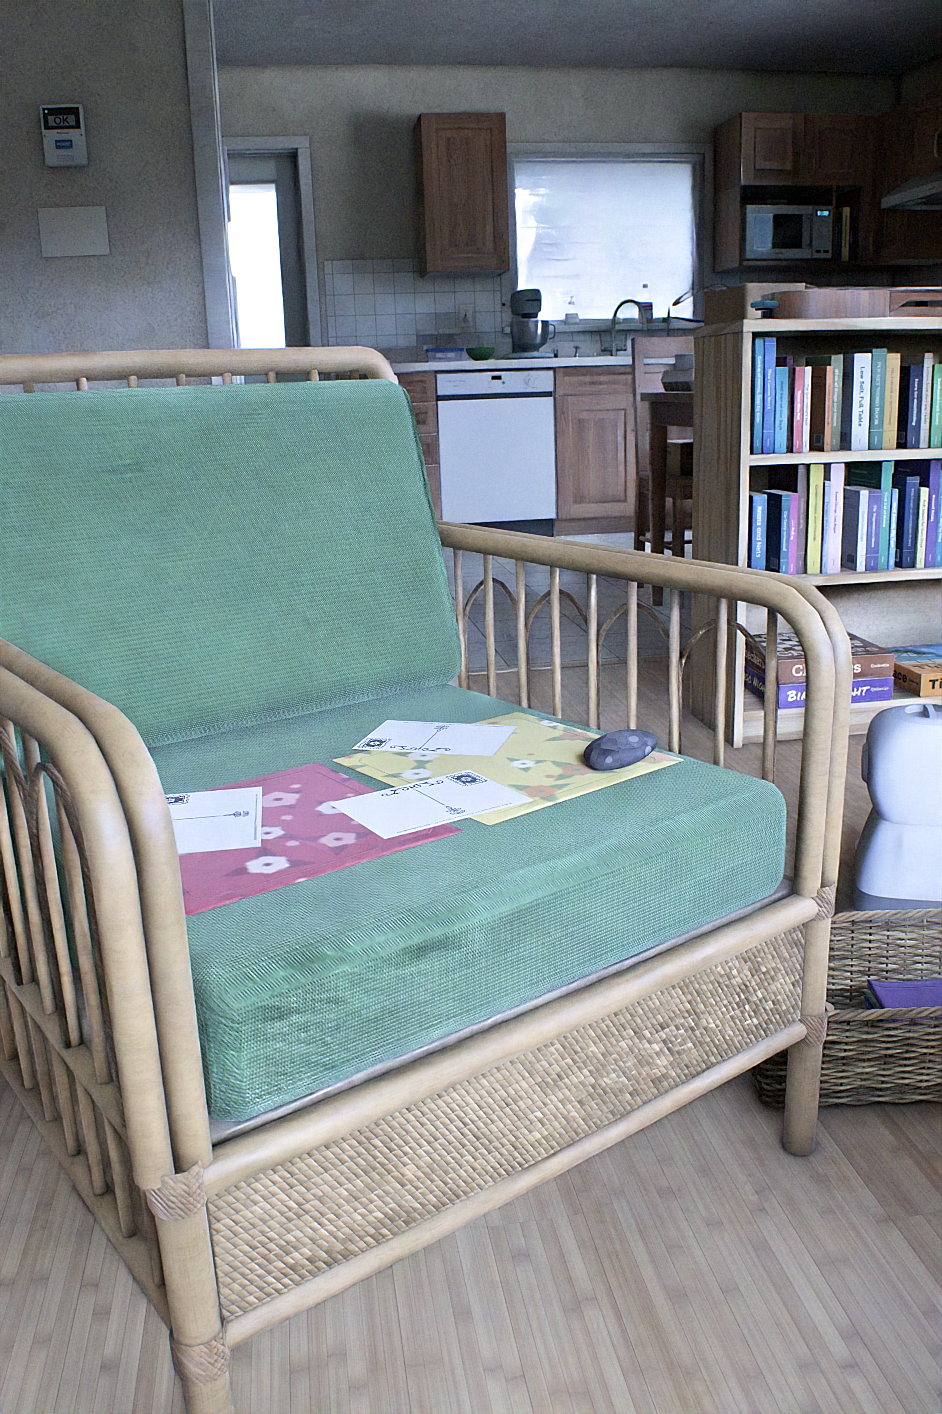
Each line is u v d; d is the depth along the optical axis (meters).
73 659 1.170
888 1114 1.244
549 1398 0.903
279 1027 0.771
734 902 1.048
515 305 5.818
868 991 1.413
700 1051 1.051
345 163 5.901
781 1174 1.157
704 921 1.032
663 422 3.893
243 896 0.861
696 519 2.642
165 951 0.690
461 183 5.711
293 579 1.321
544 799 1.042
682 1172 1.168
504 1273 1.041
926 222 5.747
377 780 1.114
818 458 2.381
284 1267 0.806
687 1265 1.040
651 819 0.991
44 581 1.160
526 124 5.984
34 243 2.753
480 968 0.871
